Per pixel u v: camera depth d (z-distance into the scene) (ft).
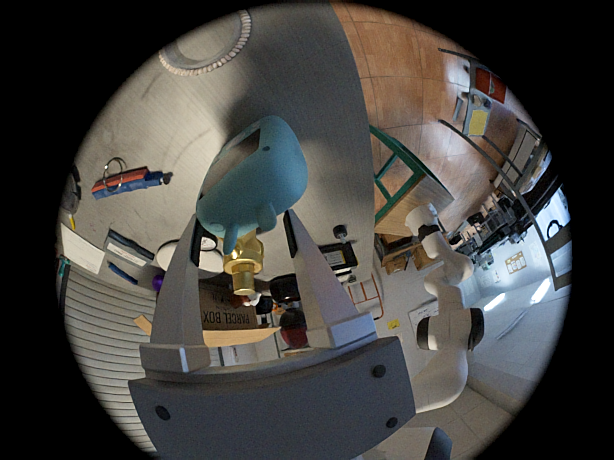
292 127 0.357
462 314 0.871
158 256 0.620
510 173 2.656
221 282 1.270
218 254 0.823
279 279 1.411
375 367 0.167
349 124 0.370
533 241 4.233
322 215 0.784
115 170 0.171
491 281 12.367
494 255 11.249
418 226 1.996
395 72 1.202
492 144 1.355
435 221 1.857
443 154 3.114
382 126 2.482
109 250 0.369
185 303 0.171
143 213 0.398
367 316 0.221
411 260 6.812
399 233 2.672
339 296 0.243
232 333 0.985
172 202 0.438
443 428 1.739
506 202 4.441
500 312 6.783
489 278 12.780
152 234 0.520
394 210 1.964
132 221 0.390
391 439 0.212
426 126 2.331
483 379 2.243
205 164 0.374
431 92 1.406
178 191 0.412
